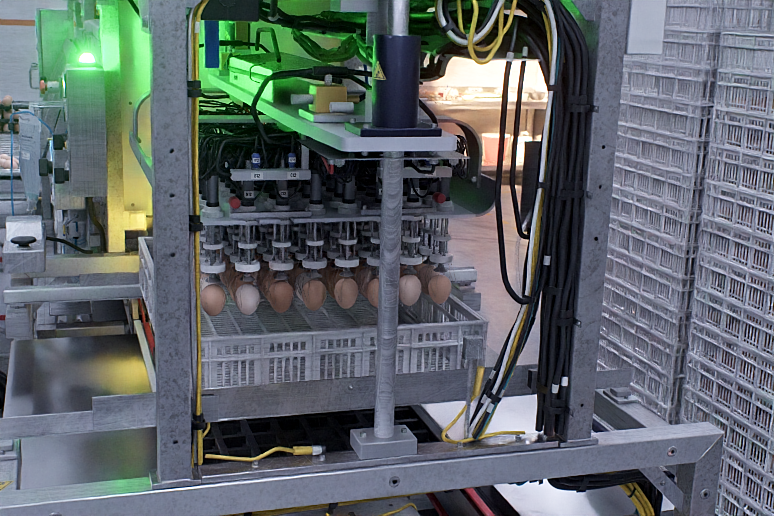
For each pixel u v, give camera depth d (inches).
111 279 98.25
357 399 73.41
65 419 67.50
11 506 55.62
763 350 122.75
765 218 126.30
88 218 110.11
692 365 136.26
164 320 55.90
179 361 56.68
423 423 84.08
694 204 136.07
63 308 113.68
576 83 60.37
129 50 106.58
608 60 60.12
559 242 62.59
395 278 60.25
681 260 138.21
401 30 56.85
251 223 70.60
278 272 72.59
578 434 65.60
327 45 112.56
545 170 61.97
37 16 210.72
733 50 125.56
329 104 64.00
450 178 74.65
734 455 128.47
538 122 443.18
